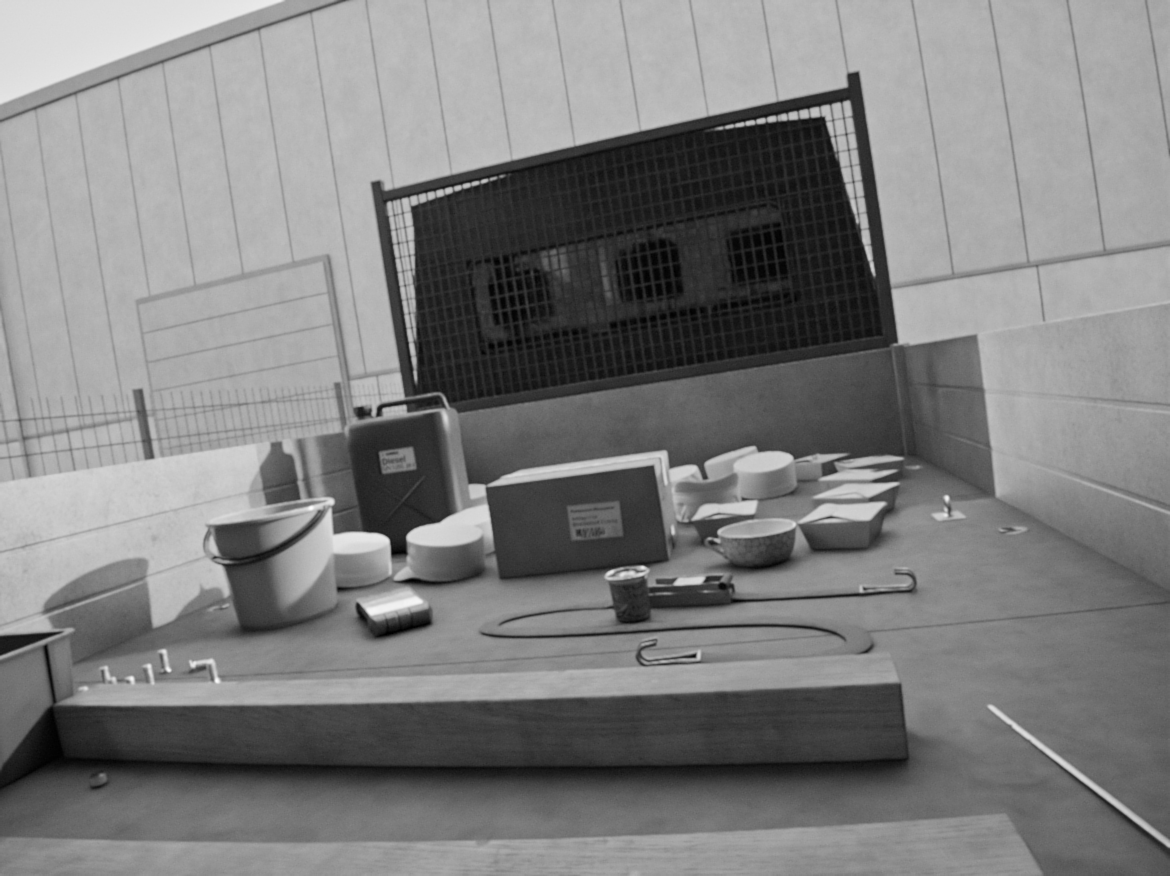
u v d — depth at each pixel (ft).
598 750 2.581
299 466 7.964
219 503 6.706
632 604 4.146
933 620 3.475
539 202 9.929
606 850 1.666
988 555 4.360
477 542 6.045
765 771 2.393
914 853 1.479
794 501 7.137
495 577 5.849
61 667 3.377
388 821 2.424
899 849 1.501
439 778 2.679
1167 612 3.070
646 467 5.487
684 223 9.553
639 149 9.804
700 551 5.670
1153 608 3.141
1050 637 3.045
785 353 9.380
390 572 6.538
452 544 5.899
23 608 4.739
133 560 5.682
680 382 9.596
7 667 3.113
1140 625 2.993
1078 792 1.980
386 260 10.406
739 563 4.986
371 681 3.049
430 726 2.750
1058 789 2.012
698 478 7.625
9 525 4.726
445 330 10.626
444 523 6.451
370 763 2.839
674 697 2.489
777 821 2.108
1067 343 4.115
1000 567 4.095
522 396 10.164
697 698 2.469
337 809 2.547
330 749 2.882
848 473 6.971
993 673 2.812
